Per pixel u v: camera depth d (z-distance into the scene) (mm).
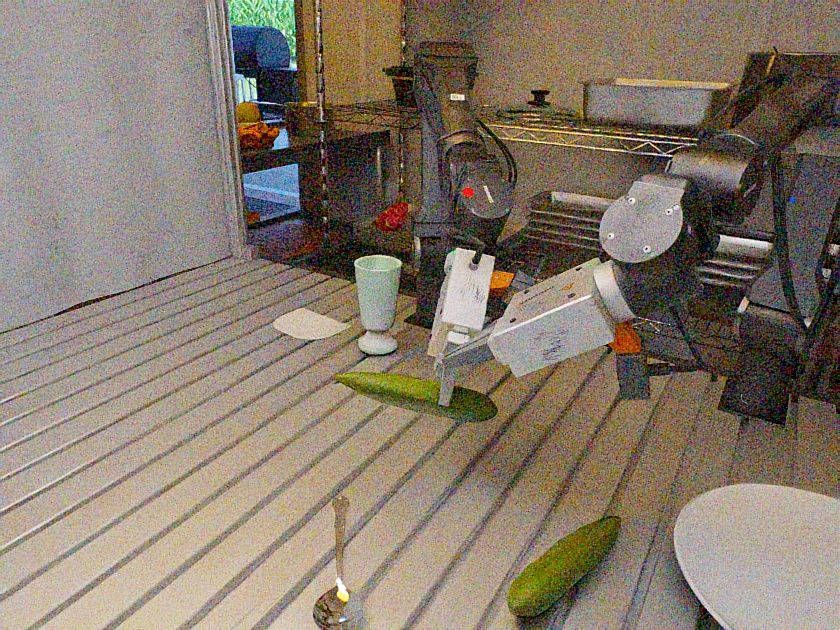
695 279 476
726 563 580
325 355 948
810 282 741
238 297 1139
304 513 630
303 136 2053
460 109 805
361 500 650
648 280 459
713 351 1866
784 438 779
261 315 1069
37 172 980
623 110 1445
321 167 1818
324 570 564
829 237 734
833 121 668
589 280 514
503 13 1850
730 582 560
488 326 1056
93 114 1028
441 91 829
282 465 699
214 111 1231
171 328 1012
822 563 586
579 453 736
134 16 1054
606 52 1741
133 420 772
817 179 706
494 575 565
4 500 638
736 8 1558
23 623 510
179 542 591
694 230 463
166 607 525
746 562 583
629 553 595
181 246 1239
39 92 959
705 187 482
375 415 811
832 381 1310
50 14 945
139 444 727
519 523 626
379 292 900
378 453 733
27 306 1006
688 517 615
